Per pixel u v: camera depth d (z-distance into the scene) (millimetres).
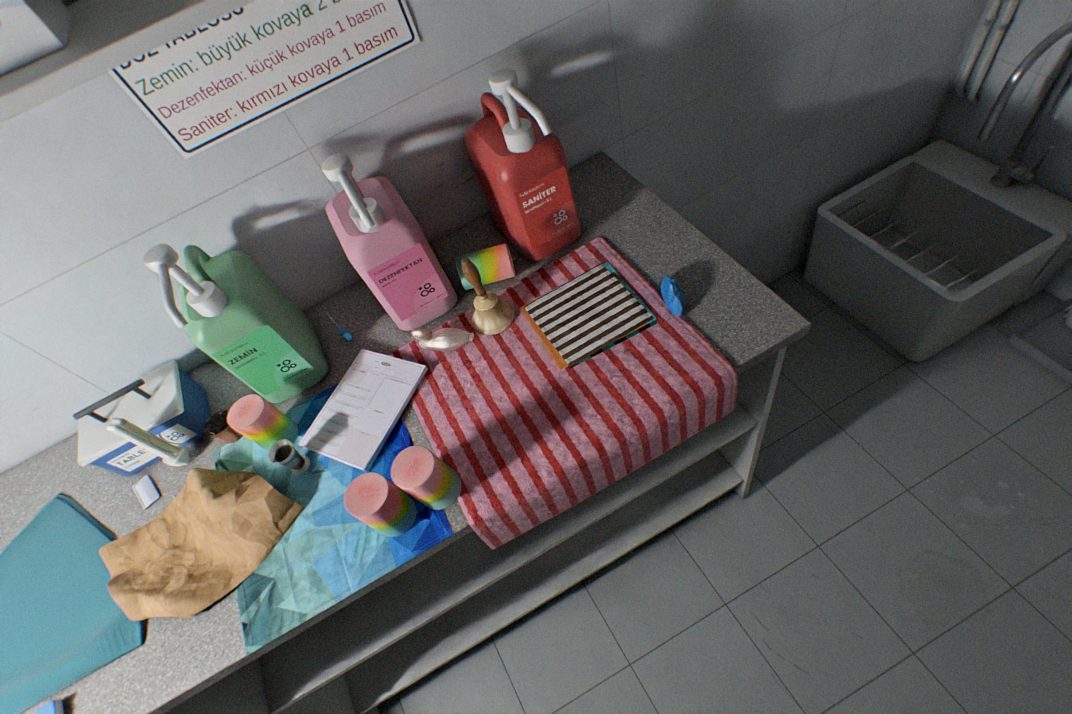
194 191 916
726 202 1576
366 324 1108
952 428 1595
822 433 1673
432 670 1440
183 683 793
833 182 1750
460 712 1486
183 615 833
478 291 960
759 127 1422
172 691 790
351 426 958
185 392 1016
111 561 915
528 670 1504
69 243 886
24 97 569
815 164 1641
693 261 1003
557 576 1487
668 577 1551
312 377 1025
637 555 1603
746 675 1385
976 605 1356
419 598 1181
